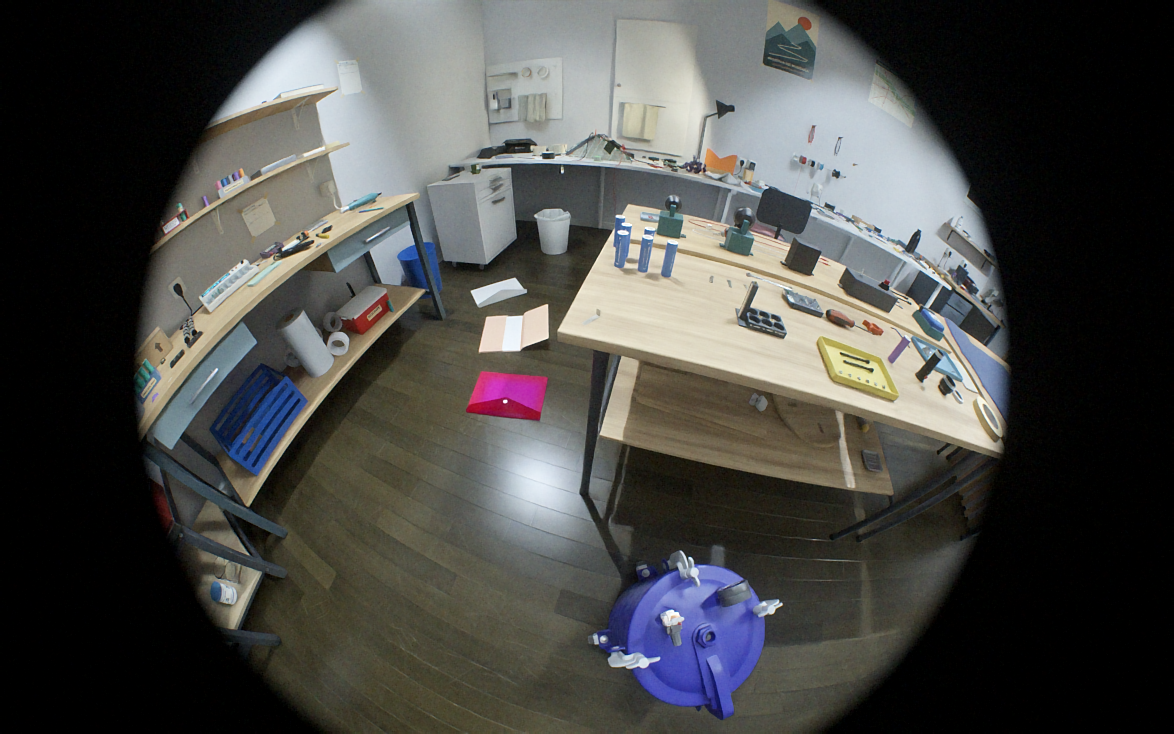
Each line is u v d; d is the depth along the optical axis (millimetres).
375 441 1094
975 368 383
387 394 1271
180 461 518
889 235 1554
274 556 672
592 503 966
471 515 921
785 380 352
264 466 729
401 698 460
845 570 683
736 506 931
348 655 515
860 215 1605
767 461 680
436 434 1138
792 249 563
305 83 624
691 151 1893
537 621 694
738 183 1525
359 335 1241
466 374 1366
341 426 1131
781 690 449
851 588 627
